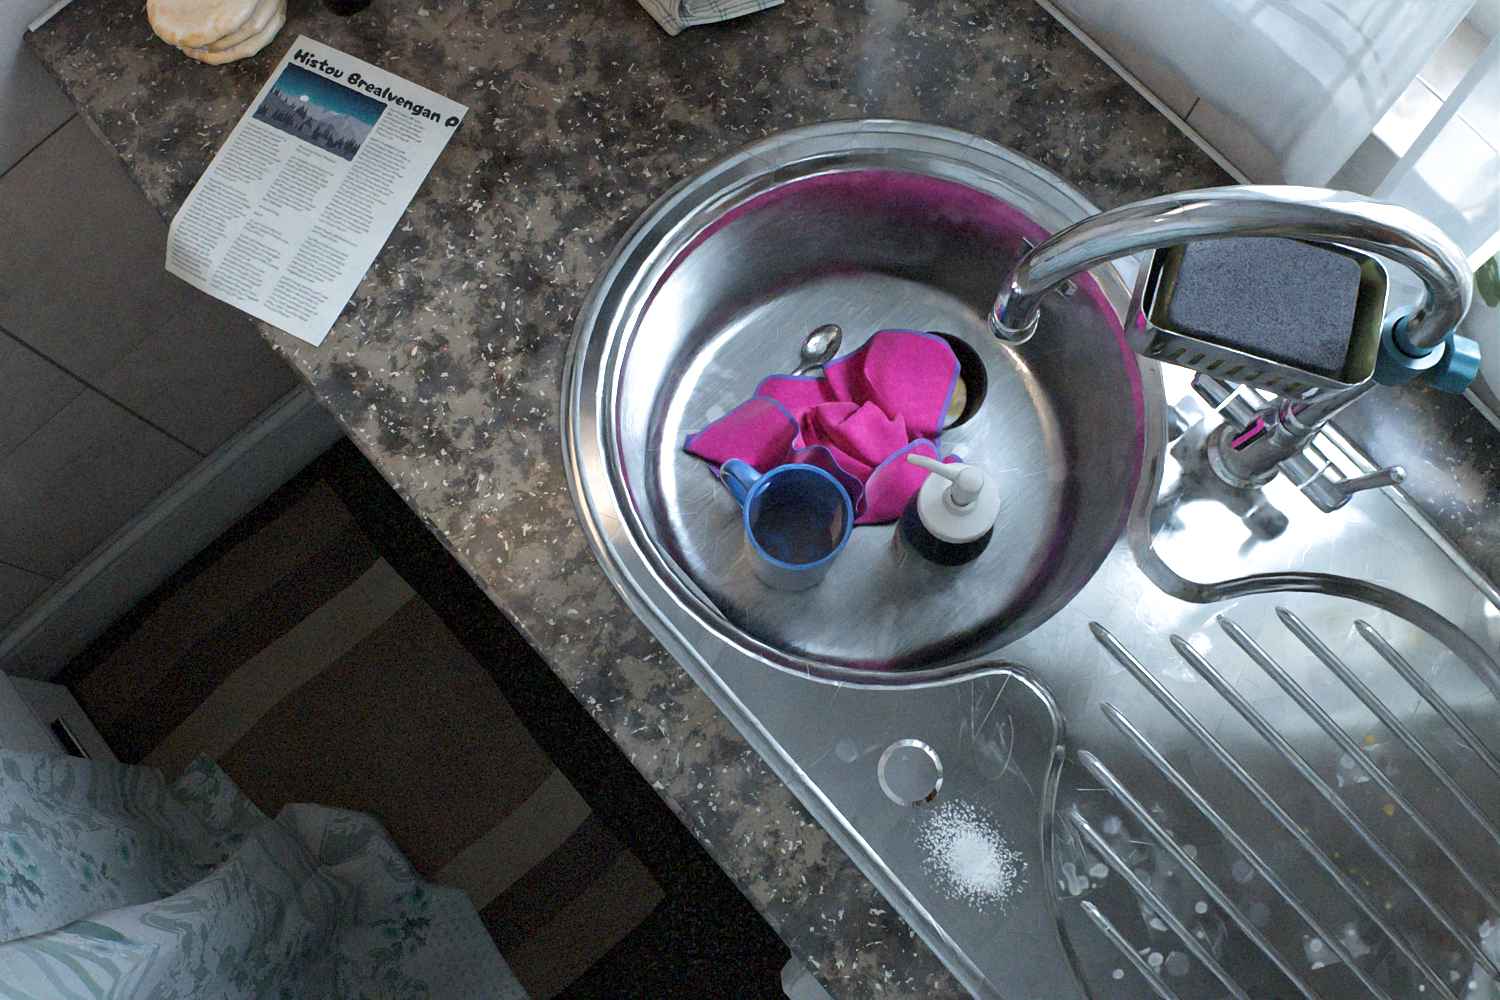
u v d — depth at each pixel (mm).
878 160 831
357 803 1592
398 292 800
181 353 1330
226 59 837
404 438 774
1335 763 731
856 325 965
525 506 763
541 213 815
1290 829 718
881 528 925
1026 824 713
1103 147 829
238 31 821
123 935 993
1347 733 736
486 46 847
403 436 775
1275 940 705
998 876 706
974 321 961
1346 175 742
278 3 834
